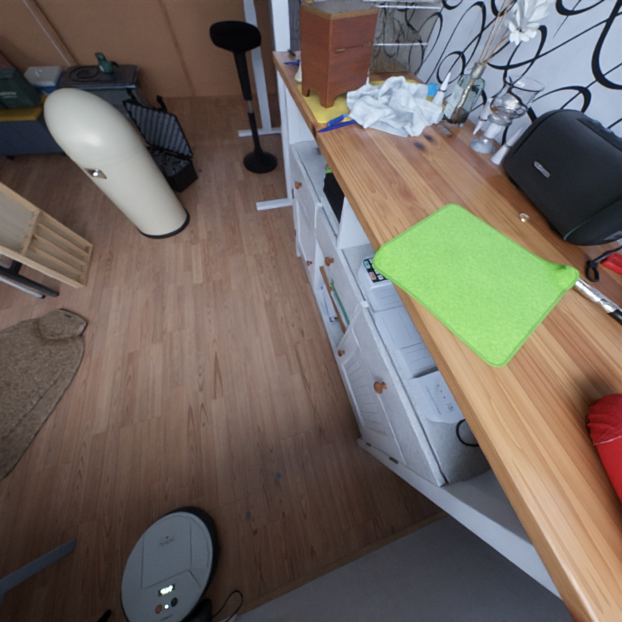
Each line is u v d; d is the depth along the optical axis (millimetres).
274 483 941
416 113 470
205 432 1014
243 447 995
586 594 167
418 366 430
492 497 312
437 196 388
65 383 1058
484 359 249
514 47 448
